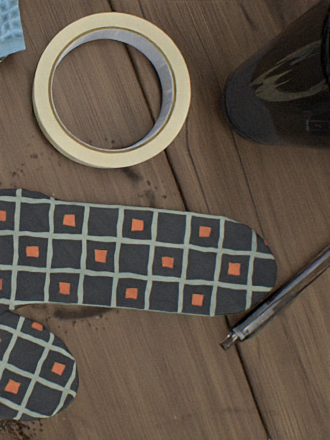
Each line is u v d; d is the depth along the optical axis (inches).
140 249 14.67
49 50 14.01
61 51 14.04
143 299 14.62
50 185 14.88
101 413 14.67
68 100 14.96
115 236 14.70
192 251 14.66
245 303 14.49
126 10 15.04
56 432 14.66
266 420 14.66
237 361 14.70
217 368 14.70
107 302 14.64
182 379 14.69
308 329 14.72
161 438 14.64
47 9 15.05
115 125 14.93
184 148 14.90
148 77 14.97
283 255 14.79
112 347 14.73
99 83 14.97
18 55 15.01
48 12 15.04
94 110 14.95
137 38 14.24
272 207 14.84
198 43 15.00
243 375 14.70
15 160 14.91
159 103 14.95
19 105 14.96
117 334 14.74
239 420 14.65
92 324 14.75
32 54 15.00
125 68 14.98
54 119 13.95
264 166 14.88
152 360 14.71
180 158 14.89
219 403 14.66
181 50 14.99
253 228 14.82
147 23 14.03
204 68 14.97
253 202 14.84
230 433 14.64
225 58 14.98
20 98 14.97
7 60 15.00
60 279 14.66
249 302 14.47
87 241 14.69
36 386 14.57
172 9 15.03
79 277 14.66
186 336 14.73
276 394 14.67
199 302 14.63
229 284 14.64
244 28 15.01
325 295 14.75
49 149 14.92
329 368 14.68
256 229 14.82
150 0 15.04
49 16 15.04
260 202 14.84
